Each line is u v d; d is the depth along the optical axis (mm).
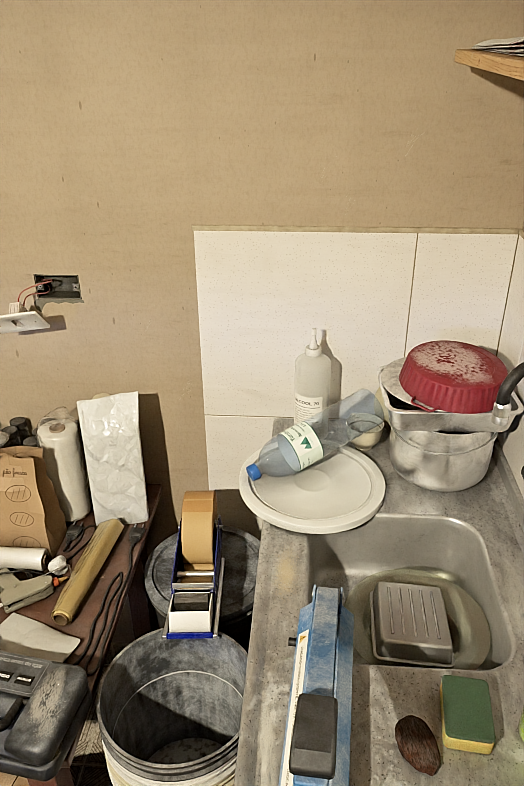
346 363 1548
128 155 1358
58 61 1281
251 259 1441
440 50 1224
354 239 1403
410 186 1347
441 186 1343
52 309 1542
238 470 1724
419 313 1474
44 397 1663
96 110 1320
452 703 913
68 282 1555
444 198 1354
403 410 1251
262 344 1540
